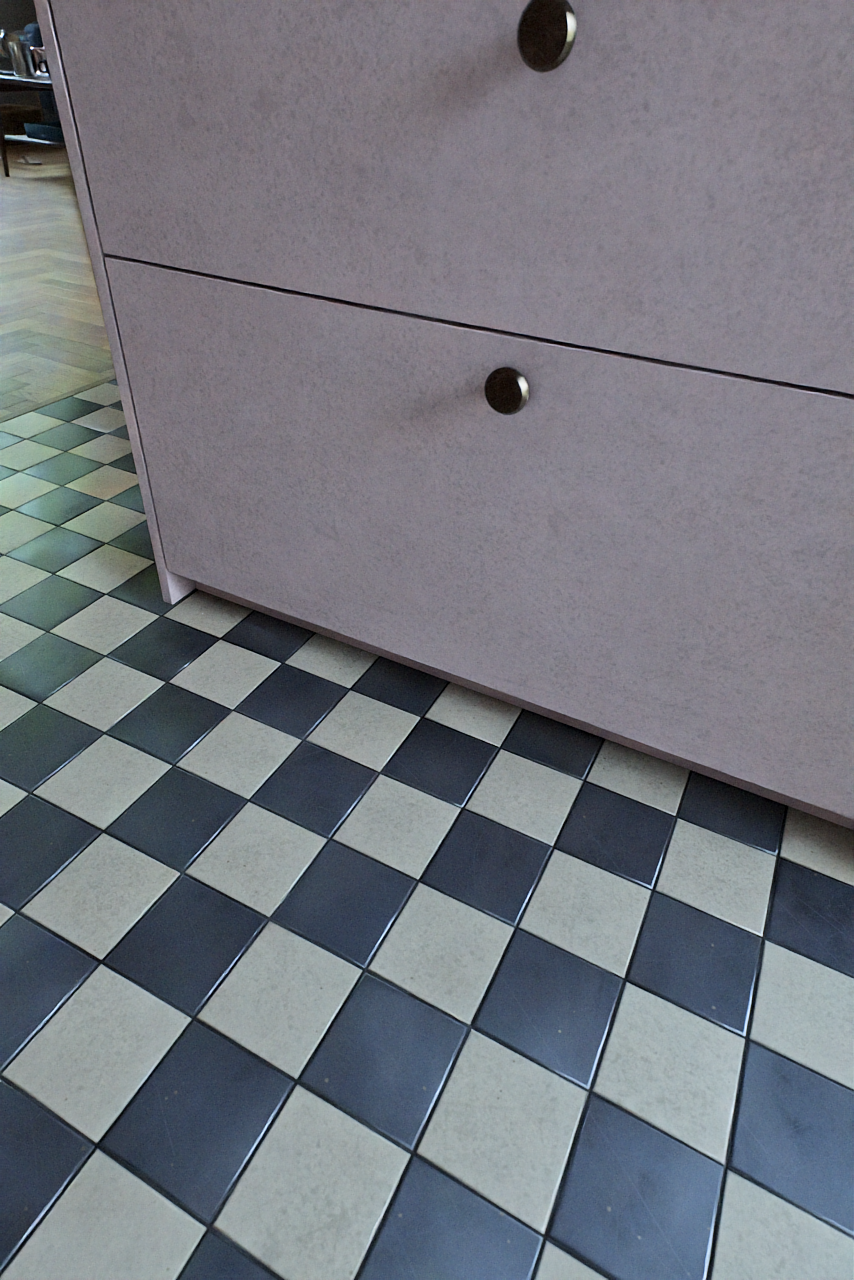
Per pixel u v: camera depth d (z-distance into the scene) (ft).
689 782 2.994
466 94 1.984
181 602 3.799
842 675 2.354
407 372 2.486
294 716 3.193
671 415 2.172
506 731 3.171
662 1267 1.812
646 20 1.743
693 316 2.012
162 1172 1.917
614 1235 1.854
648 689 2.717
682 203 1.892
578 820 2.821
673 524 2.343
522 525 2.593
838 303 1.855
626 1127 2.033
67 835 2.685
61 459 4.978
